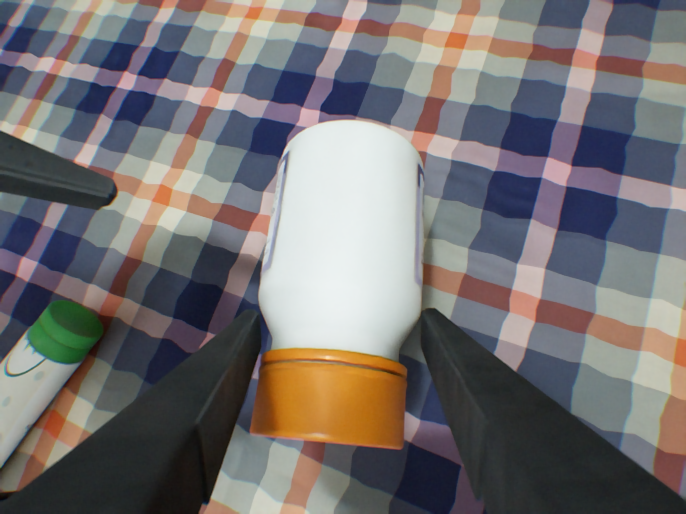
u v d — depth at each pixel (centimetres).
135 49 35.5
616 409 21.2
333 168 14.1
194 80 33.1
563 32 28.0
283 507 23.0
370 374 12.2
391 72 29.4
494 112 27.3
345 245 13.0
